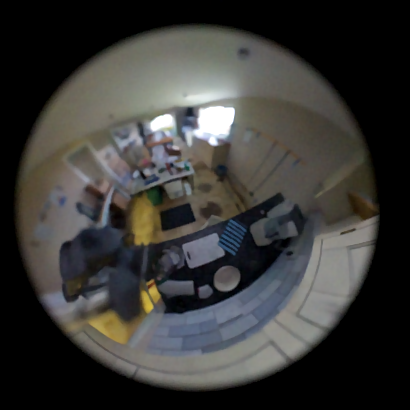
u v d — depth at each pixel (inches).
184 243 20.83
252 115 21.66
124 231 49.82
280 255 14.20
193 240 21.31
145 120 107.03
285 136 13.39
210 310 8.17
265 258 17.09
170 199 69.36
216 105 38.11
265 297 5.23
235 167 70.35
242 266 17.00
